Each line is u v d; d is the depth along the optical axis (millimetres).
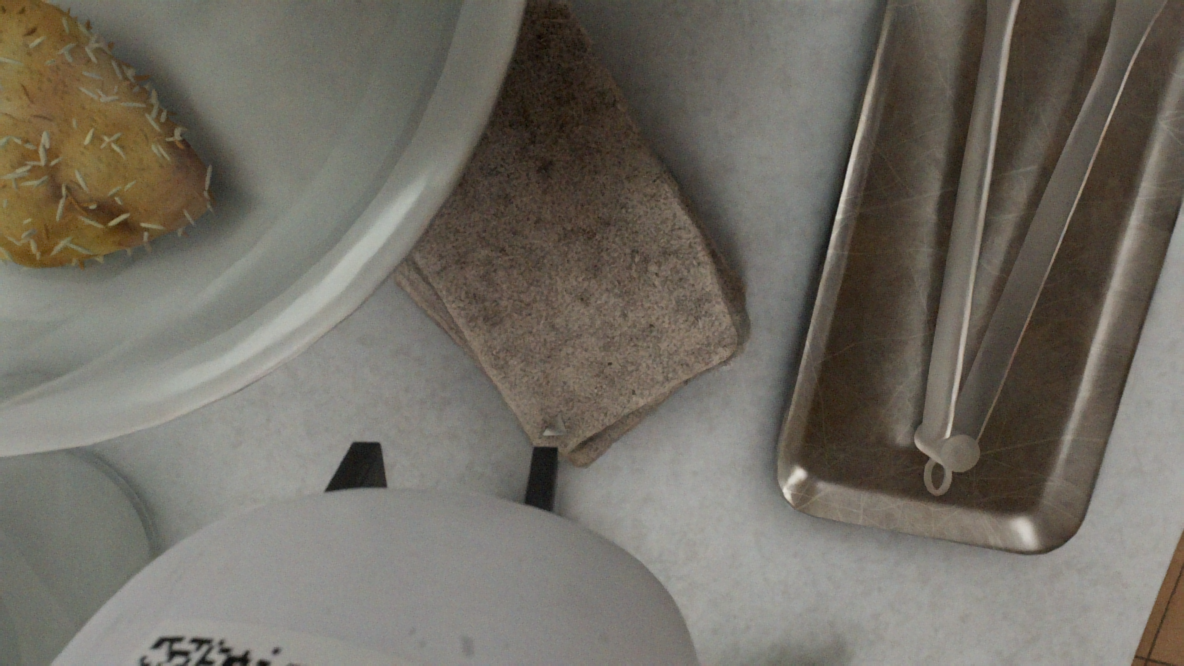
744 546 275
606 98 211
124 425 166
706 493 271
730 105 251
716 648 280
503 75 159
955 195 255
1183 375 269
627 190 213
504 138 209
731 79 250
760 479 271
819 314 251
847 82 251
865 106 240
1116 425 272
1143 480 275
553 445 223
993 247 258
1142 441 273
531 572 67
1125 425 272
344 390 262
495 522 72
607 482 270
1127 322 255
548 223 214
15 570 203
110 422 166
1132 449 273
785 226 258
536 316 217
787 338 264
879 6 248
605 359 220
